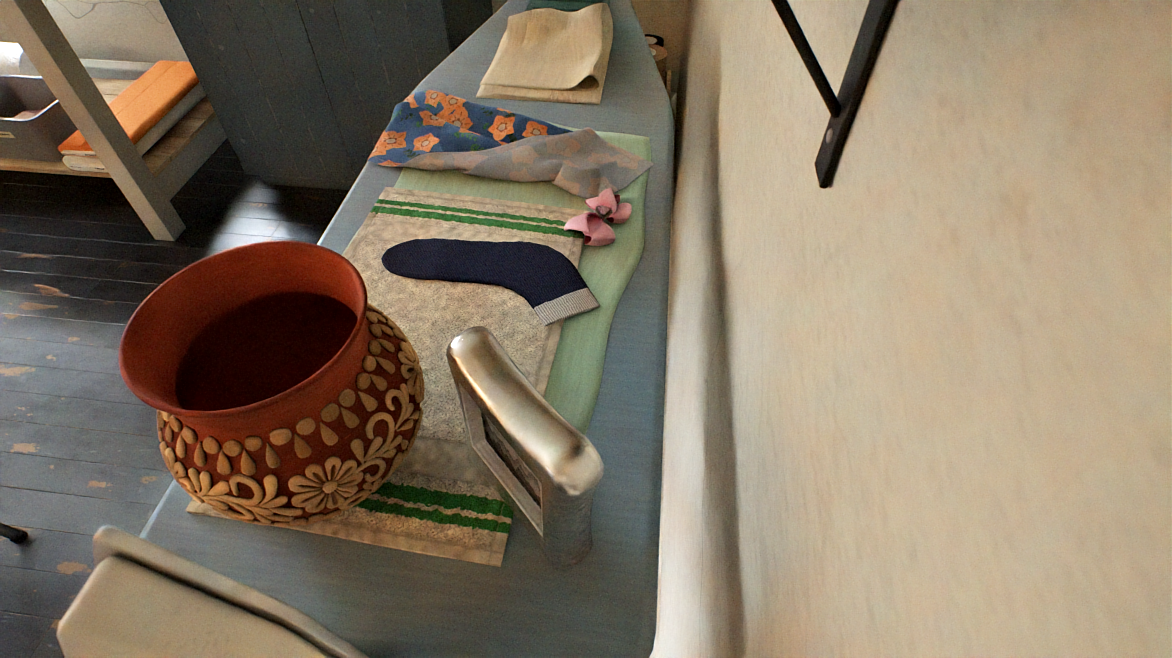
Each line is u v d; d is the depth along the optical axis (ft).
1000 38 0.556
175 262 6.262
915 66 0.730
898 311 0.717
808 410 1.029
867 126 0.872
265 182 7.119
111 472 4.699
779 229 1.359
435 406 1.657
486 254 2.039
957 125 0.619
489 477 1.442
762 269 1.502
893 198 0.760
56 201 6.943
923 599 0.602
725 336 1.984
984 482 0.520
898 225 0.738
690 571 2.319
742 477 1.518
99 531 0.610
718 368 2.073
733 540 1.560
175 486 1.521
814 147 1.136
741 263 1.807
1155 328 0.364
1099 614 0.387
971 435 0.545
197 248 6.402
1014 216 0.511
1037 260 0.477
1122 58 0.409
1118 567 0.376
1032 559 0.452
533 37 3.097
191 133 6.669
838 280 0.937
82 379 5.286
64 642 0.581
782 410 1.196
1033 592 0.448
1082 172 0.437
